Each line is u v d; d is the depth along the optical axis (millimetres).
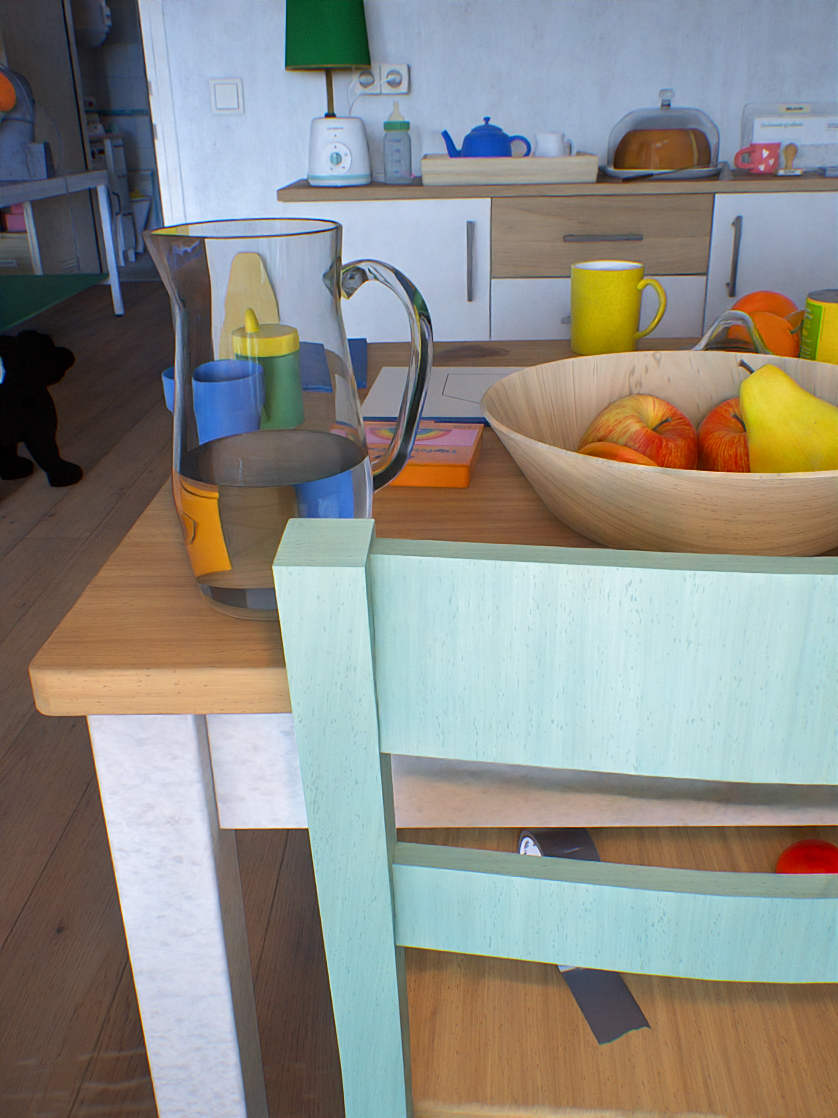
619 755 404
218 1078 666
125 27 8459
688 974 475
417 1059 649
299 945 1348
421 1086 631
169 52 2461
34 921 1398
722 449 633
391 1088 558
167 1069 663
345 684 403
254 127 2525
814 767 395
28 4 5694
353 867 462
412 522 700
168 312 5712
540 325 2301
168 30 2442
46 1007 1262
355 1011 523
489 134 2268
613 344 1135
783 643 375
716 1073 636
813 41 2429
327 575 374
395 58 2458
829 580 363
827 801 594
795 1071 636
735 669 381
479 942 489
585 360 735
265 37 2445
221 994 636
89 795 1655
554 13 2415
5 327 4158
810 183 2158
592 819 602
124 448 3384
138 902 607
